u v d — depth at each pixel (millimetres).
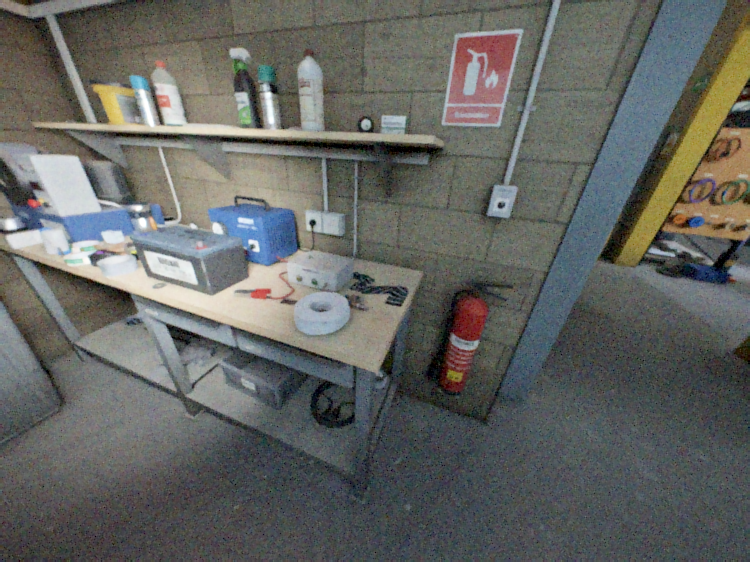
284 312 811
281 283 987
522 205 929
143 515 1009
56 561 882
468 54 799
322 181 1166
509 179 891
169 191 1550
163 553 918
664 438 1439
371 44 879
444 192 1003
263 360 1540
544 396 1659
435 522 1046
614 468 1277
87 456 1185
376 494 1122
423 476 1197
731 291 3423
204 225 1571
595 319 2562
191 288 890
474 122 869
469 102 850
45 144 1466
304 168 1169
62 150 1532
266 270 1085
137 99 1133
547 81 765
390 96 926
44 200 1118
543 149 838
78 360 1695
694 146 3253
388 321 800
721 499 1177
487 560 953
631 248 3948
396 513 1065
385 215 1130
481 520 1060
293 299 885
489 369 1290
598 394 1699
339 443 1136
